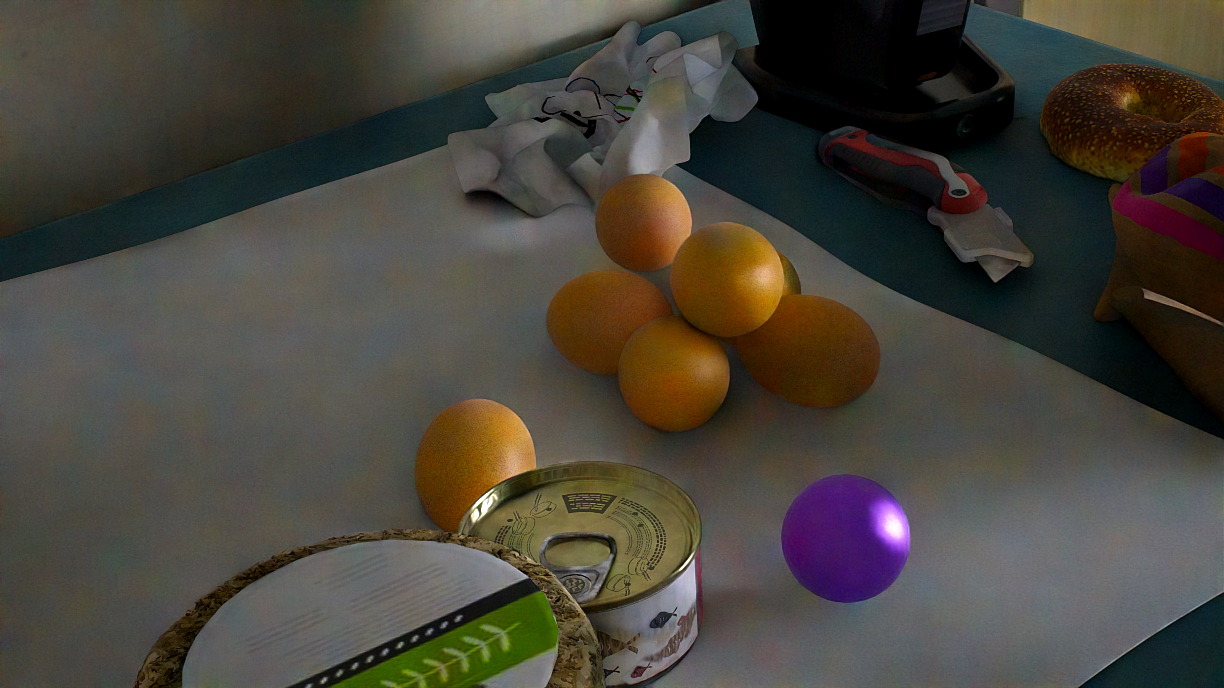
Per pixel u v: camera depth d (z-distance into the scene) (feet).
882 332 2.489
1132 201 2.339
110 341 2.600
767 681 1.879
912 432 2.271
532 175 2.856
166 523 2.195
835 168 2.917
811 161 3.002
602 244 2.636
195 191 3.054
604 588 1.836
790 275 2.386
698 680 1.887
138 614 2.042
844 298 2.579
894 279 2.629
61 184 3.174
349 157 3.138
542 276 2.696
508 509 1.966
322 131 3.466
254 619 1.646
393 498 2.212
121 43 3.146
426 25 3.524
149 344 2.586
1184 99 2.941
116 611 2.049
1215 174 2.276
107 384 2.494
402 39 3.502
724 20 3.623
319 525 2.172
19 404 2.461
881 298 2.573
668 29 3.598
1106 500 2.119
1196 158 2.390
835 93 3.055
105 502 2.242
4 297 2.736
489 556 1.710
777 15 3.203
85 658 1.979
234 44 3.282
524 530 1.931
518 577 1.678
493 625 1.618
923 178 2.766
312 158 3.145
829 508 1.918
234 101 3.325
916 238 2.738
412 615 1.638
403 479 2.247
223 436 2.359
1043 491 2.143
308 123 3.440
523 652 1.583
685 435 2.296
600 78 3.172
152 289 2.731
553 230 2.828
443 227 2.860
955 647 1.907
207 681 1.576
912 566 2.034
